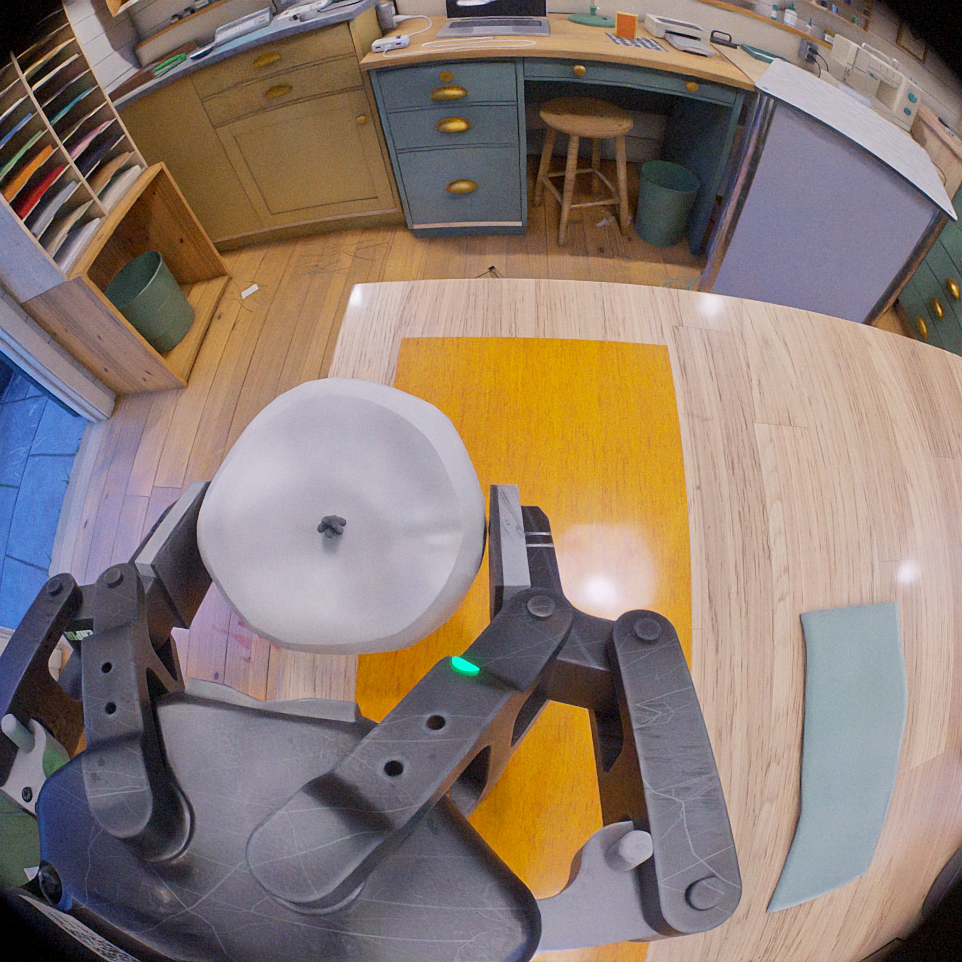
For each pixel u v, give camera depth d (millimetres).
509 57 849
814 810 162
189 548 104
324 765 57
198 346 1452
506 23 891
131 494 1289
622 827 54
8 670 55
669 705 64
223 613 1129
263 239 1635
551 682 83
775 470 244
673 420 259
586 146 1631
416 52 832
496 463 259
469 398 275
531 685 70
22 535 1289
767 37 828
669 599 224
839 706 184
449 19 988
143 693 58
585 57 803
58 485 1347
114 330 1080
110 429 1400
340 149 1238
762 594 220
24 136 515
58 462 1386
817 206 601
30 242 671
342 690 223
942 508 218
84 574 1203
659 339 281
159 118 961
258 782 53
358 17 792
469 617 231
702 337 280
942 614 192
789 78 515
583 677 80
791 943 124
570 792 194
